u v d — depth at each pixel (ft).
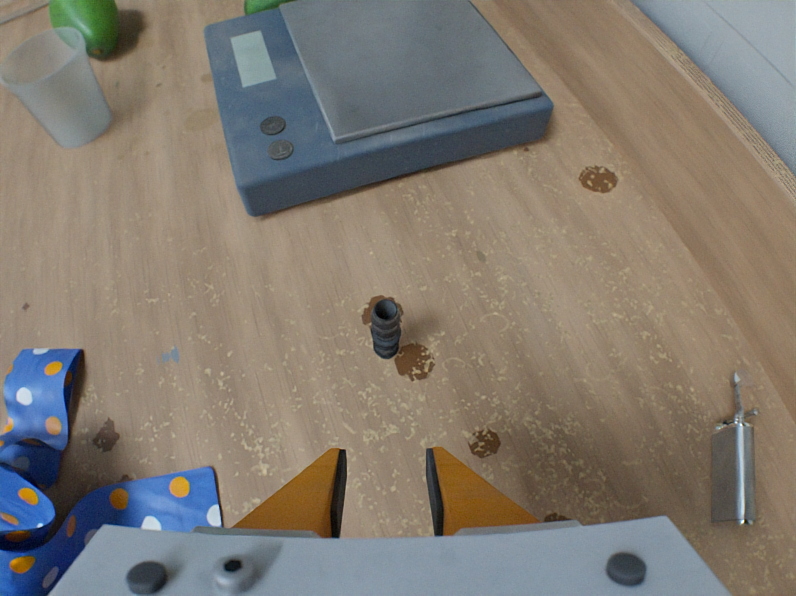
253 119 1.092
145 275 1.059
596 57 1.227
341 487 0.431
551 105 1.156
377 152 1.074
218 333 1.000
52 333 0.981
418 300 1.052
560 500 0.862
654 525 0.245
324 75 1.137
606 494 0.868
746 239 0.950
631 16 1.069
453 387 0.964
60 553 0.670
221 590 0.200
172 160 1.224
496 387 0.966
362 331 1.014
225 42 1.236
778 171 0.846
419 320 1.030
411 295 1.058
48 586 0.652
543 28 1.402
